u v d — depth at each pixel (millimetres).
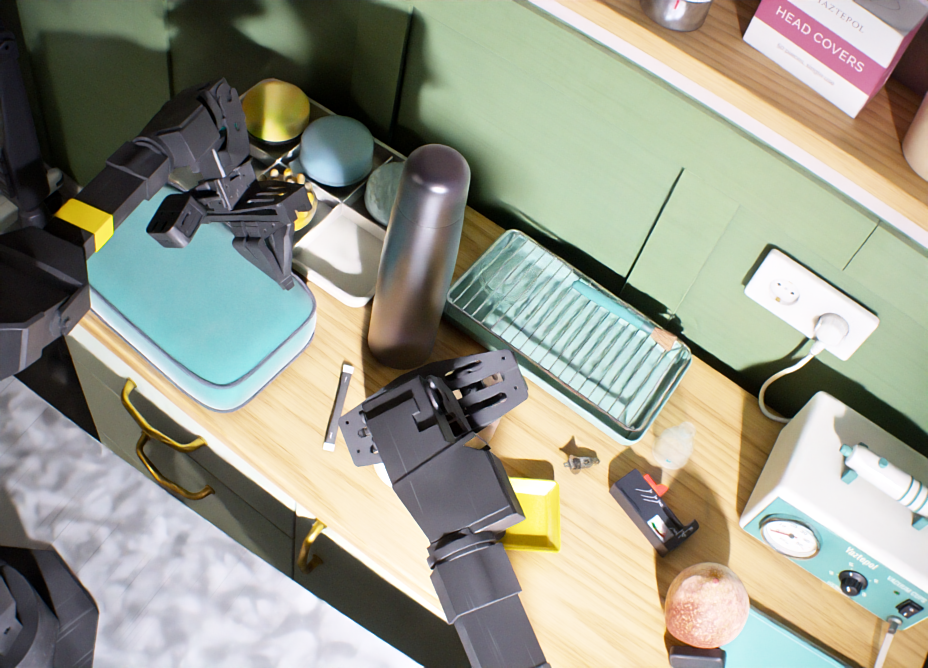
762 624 965
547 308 1172
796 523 949
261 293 1020
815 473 966
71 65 1740
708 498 1061
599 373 1130
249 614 915
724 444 1107
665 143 1021
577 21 994
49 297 647
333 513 970
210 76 1478
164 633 886
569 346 1144
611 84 1012
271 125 1192
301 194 874
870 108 772
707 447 1100
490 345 1102
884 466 940
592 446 1073
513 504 558
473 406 723
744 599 902
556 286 1194
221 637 896
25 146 1297
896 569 922
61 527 925
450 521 560
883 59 705
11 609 732
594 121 1075
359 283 1141
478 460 568
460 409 661
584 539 1005
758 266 1067
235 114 861
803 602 1004
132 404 1216
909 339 996
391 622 1155
